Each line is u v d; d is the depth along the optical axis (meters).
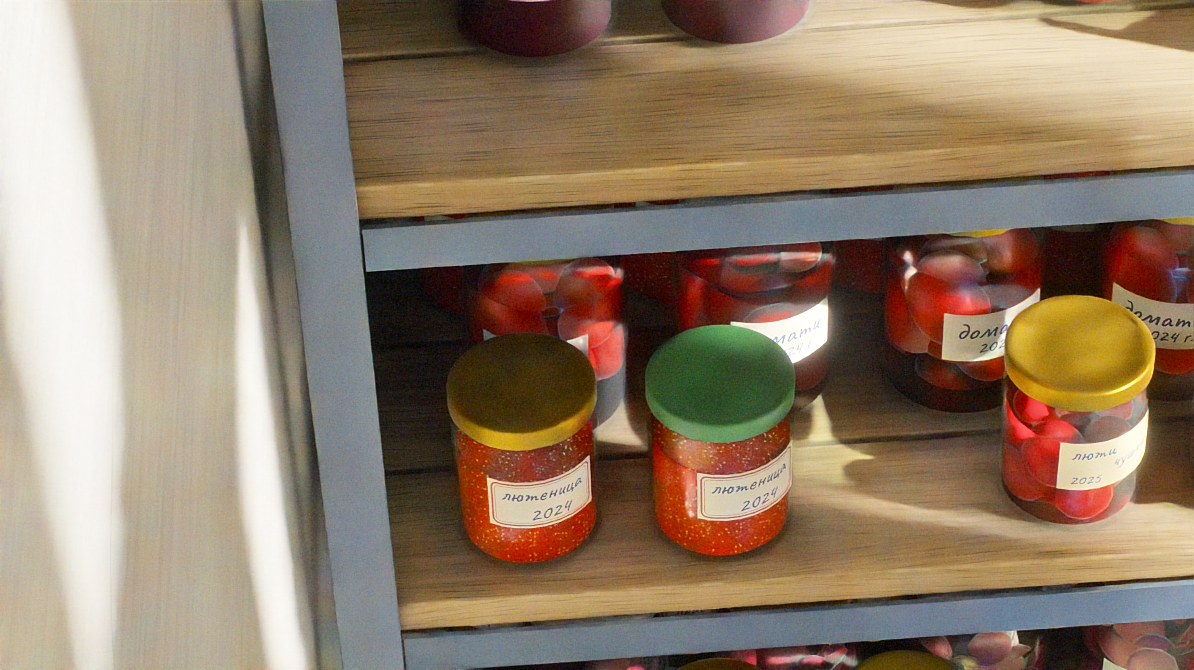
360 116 1.664
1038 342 1.806
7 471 0.763
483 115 1.661
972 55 1.686
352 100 1.674
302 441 1.850
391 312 2.004
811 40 1.700
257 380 1.546
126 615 0.975
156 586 1.060
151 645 1.035
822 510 1.865
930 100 1.659
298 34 1.543
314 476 1.940
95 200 0.965
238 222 1.495
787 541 1.848
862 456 1.897
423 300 2.011
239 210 1.505
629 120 1.654
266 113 1.730
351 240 1.629
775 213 1.641
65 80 0.915
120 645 0.955
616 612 1.835
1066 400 1.776
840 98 1.662
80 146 0.939
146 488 1.050
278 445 1.657
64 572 0.848
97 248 0.963
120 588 0.964
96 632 0.904
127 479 1.000
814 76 1.677
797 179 1.635
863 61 1.685
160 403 1.109
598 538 1.854
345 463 1.731
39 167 0.851
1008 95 1.660
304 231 1.624
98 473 0.931
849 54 1.690
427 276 1.995
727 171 1.629
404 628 1.833
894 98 1.661
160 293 1.132
